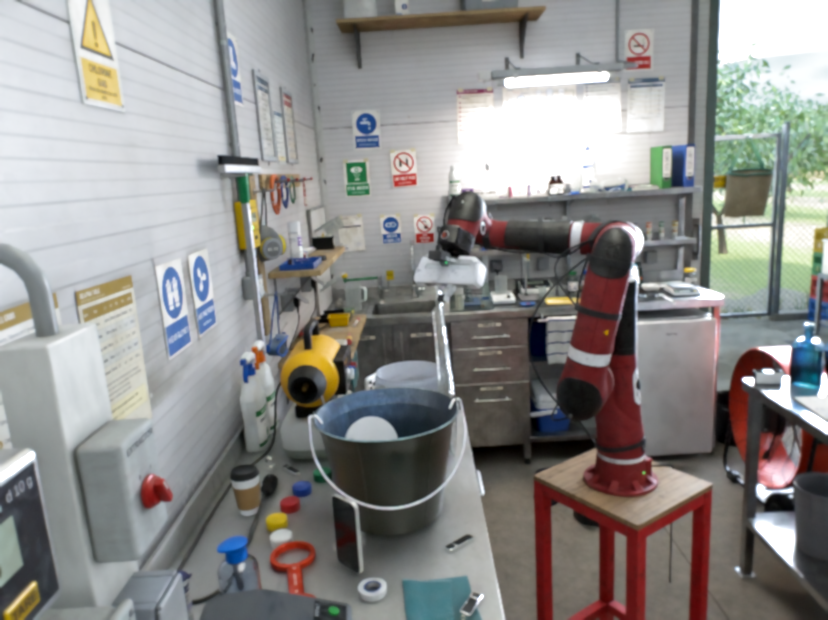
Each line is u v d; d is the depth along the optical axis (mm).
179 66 1593
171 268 1461
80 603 610
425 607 1122
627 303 1737
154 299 1365
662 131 3706
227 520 1458
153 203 1389
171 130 1516
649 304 3350
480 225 1735
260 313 2007
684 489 1809
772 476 3060
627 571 1702
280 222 2648
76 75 1100
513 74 3264
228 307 1877
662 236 3685
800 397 2177
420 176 3761
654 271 3864
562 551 2754
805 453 2659
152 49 1432
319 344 1770
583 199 3789
